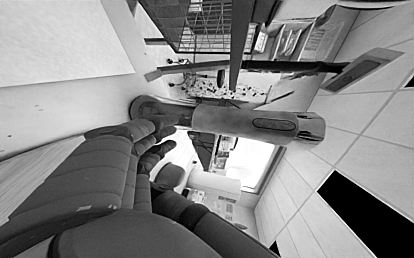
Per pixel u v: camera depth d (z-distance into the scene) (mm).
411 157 792
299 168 1848
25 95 70
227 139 2504
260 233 2594
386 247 809
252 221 2976
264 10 162
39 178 81
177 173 260
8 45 60
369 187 969
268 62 398
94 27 91
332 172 1309
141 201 51
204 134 2688
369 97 1121
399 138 868
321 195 1375
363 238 934
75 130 98
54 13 71
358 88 1242
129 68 127
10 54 61
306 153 1774
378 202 898
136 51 136
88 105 102
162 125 78
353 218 1027
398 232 774
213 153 2034
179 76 1509
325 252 1185
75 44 83
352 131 1201
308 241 1402
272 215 2289
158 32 989
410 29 947
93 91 104
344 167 1196
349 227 1040
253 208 3285
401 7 1039
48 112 81
